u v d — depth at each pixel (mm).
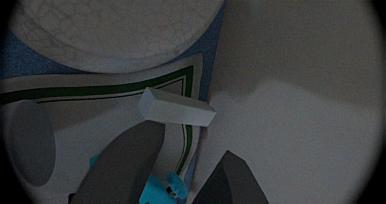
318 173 163
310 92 161
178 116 189
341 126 141
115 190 56
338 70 137
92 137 174
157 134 100
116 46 71
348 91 133
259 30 199
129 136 87
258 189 88
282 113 191
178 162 280
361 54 120
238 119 253
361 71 122
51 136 130
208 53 206
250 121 234
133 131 93
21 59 111
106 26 65
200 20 87
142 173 83
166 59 99
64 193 186
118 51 73
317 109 158
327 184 155
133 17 68
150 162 87
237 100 249
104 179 58
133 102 182
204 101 244
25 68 115
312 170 168
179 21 80
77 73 139
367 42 114
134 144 82
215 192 91
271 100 201
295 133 181
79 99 149
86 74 142
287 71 179
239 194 77
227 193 80
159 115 173
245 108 238
